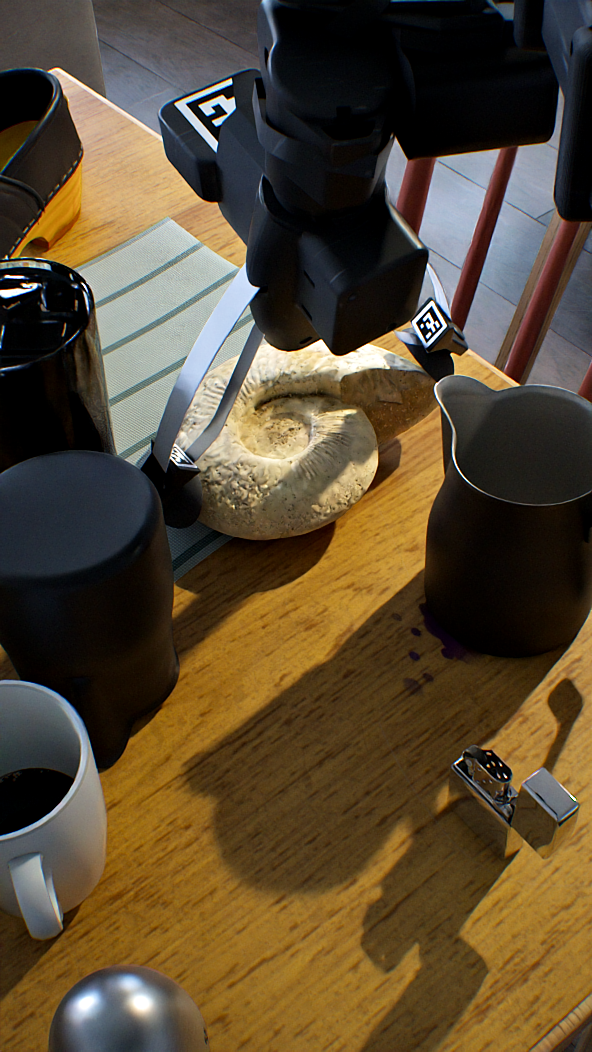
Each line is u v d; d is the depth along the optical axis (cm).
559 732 57.5
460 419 57.7
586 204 30.7
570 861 53.1
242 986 49.9
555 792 47.5
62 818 45.1
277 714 58.6
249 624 62.1
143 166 89.3
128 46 251.3
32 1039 48.5
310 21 42.0
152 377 74.1
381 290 47.2
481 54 40.5
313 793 55.8
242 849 54.0
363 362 66.7
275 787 56.0
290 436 65.8
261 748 57.4
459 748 57.1
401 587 63.3
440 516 57.2
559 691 58.9
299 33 41.7
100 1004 42.2
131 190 87.3
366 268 46.0
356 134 41.6
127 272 80.9
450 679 59.6
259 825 54.8
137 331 77.0
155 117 232.0
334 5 40.8
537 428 59.0
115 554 50.1
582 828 54.2
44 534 51.1
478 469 61.6
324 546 65.3
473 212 208.9
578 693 58.8
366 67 41.2
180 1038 42.9
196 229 83.9
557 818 46.8
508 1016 48.7
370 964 50.4
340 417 66.0
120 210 85.7
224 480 63.9
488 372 73.7
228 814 55.2
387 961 50.4
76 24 147.1
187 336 76.5
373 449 65.4
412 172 103.4
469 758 51.3
